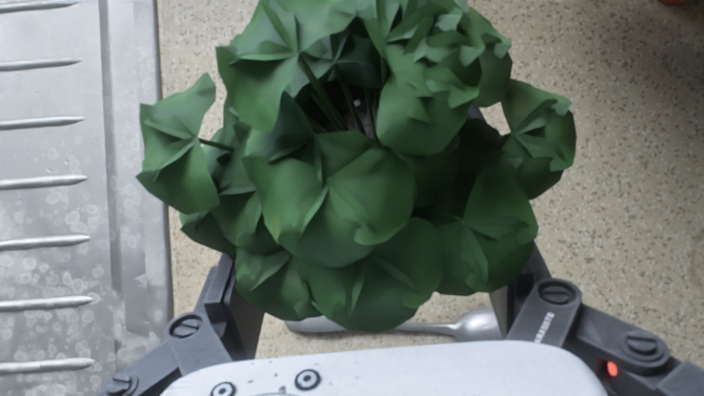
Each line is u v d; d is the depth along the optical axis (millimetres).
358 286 124
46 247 388
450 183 144
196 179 133
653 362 121
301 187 119
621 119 375
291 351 373
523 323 129
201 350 137
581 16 380
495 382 106
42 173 392
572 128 156
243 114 121
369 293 126
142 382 138
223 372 121
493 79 149
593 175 373
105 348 382
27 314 386
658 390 117
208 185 132
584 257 370
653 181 371
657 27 377
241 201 141
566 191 373
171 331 147
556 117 151
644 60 376
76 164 391
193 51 389
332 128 208
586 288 369
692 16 377
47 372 383
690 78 374
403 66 115
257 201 139
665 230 369
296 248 118
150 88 384
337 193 117
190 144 136
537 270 153
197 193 133
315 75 139
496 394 103
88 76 395
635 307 367
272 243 140
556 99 152
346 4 113
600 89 376
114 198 383
